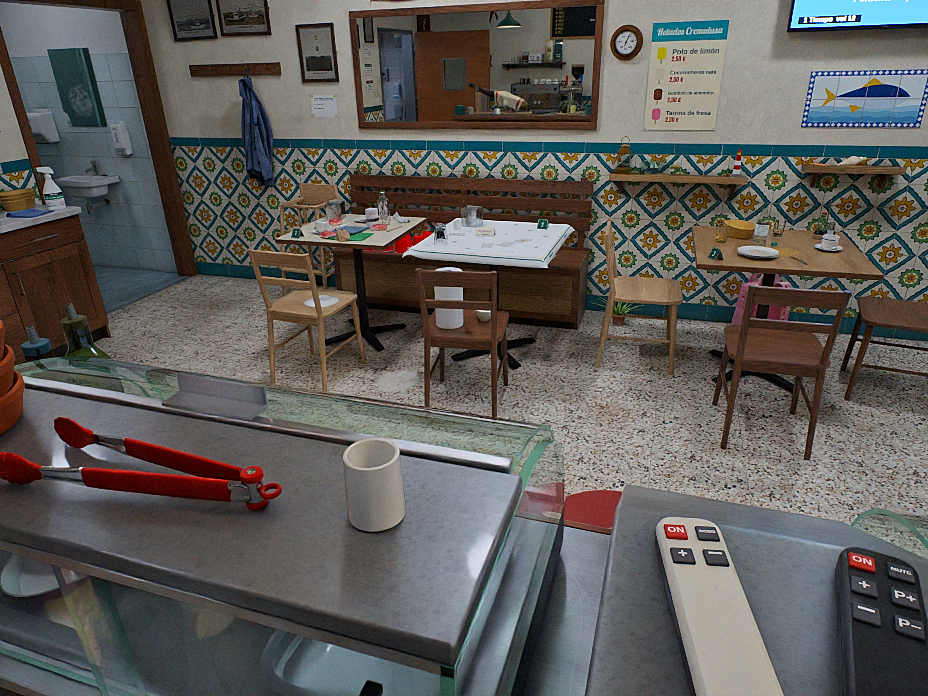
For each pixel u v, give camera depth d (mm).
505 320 3174
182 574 398
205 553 413
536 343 3992
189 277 5451
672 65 3709
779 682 361
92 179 5355
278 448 526
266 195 4977
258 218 5090
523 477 511
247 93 4534
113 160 5323
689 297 4233
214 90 4750
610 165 4053
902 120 3460
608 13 3711
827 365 2639
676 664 374
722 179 3749
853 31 3377
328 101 4492
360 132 4510
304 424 554
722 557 421
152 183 5288
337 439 534
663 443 2918
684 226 4059
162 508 457
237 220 5163
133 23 4660
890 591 392
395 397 3386
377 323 4368
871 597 389
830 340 2563
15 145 3893
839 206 3731
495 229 3732
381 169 4575
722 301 4173
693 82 3710
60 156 5492
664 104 3806
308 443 531
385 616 362
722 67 3632
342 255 4496
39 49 5109
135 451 500
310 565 401
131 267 5751
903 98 3420
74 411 592
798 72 3529
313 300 3465
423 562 401
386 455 443
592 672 371
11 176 3890
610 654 381
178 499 466
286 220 5012
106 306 4823
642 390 3391
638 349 3872
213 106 4808
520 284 4141
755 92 3634
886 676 340
